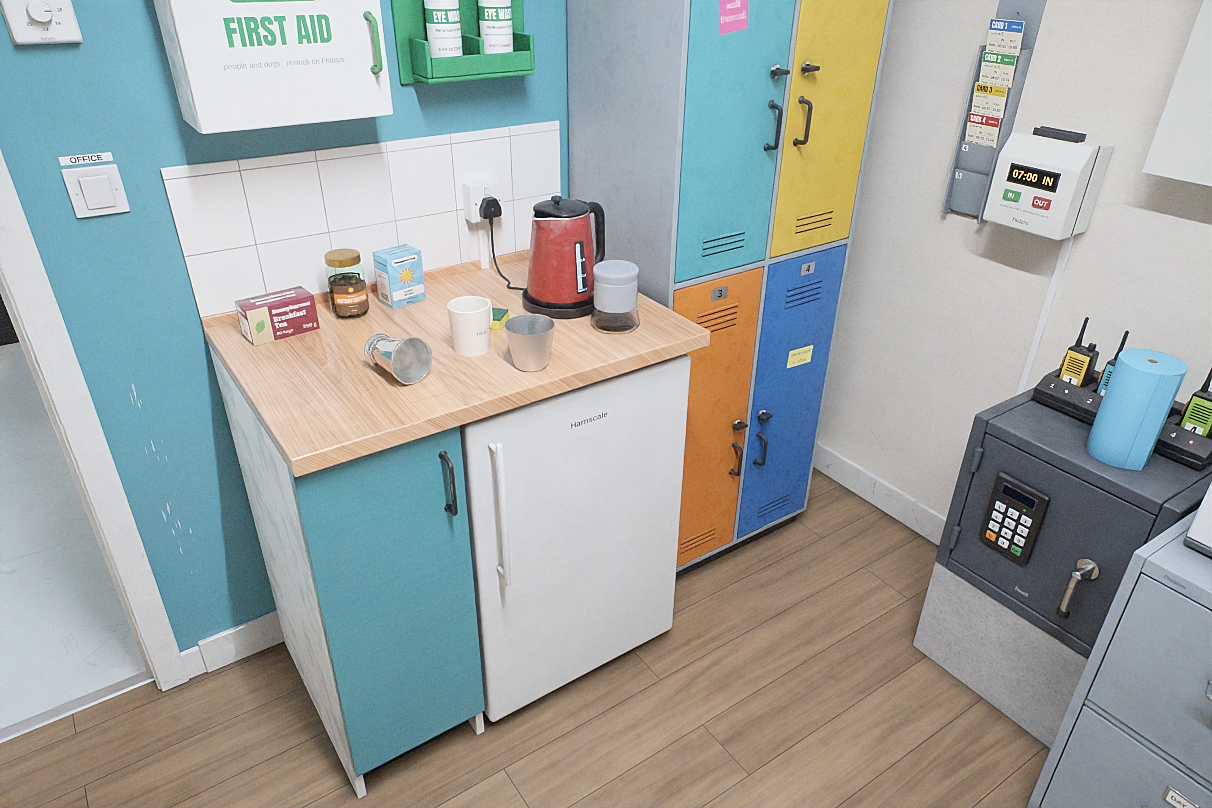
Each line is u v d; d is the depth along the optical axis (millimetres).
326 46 1513
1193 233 1773
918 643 2180
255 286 1755
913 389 2475
